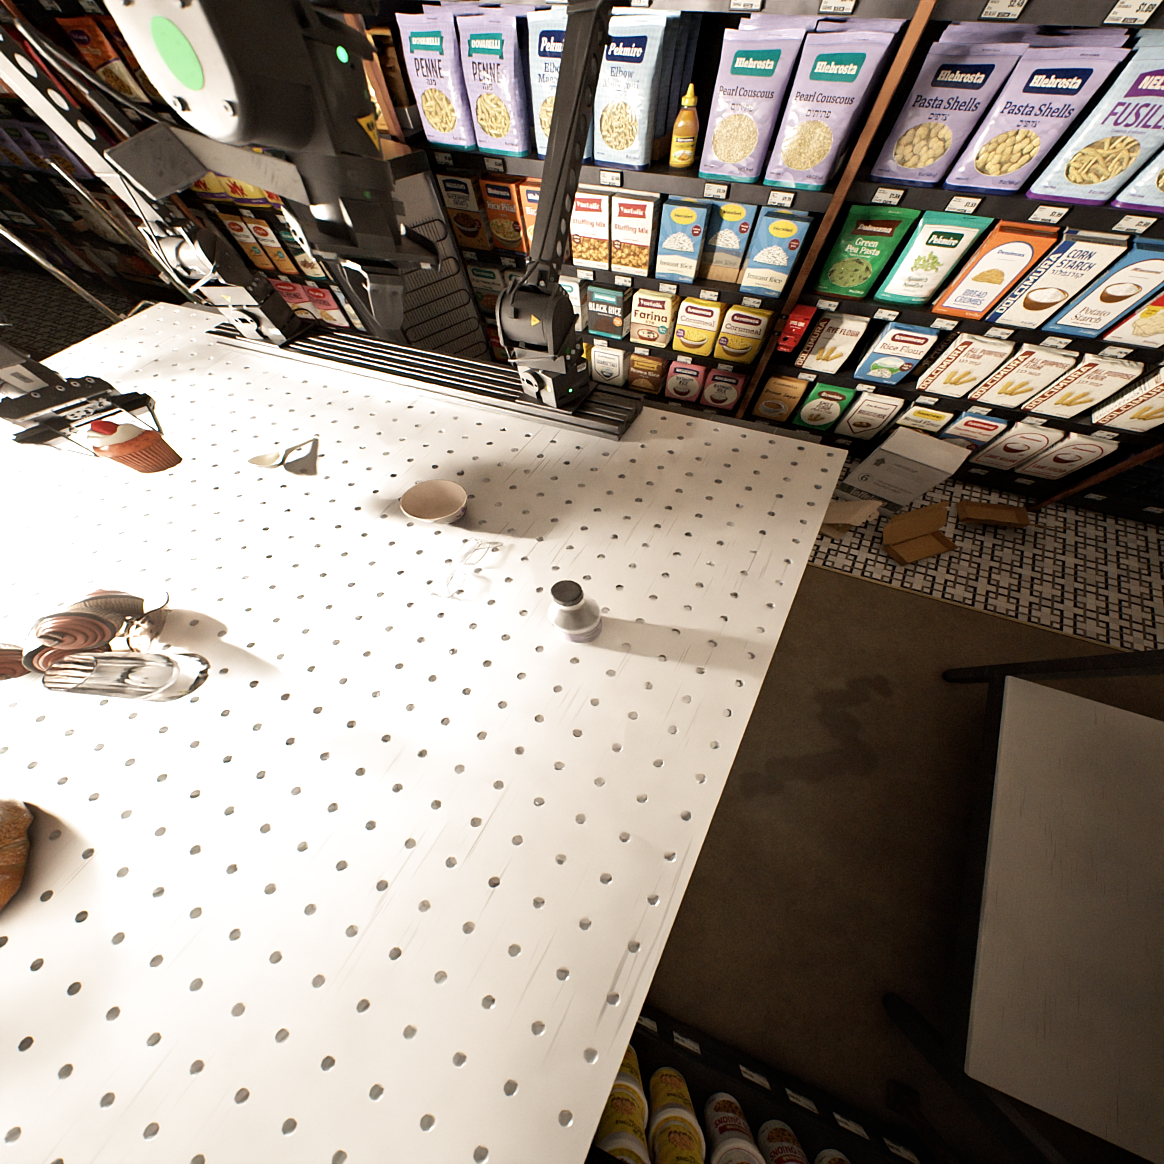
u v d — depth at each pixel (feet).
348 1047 1.103
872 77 2.710
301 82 0.675
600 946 1.199
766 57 2.776
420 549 1.906
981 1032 2.445
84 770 1.455
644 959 1.183
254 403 2.448
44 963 1.198
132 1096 1.065
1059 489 5.037
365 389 2.498
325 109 0.718
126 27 0.599
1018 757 3.184
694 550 1.882
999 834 2.936
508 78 3.273
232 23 0.582
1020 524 5.075
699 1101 2.565
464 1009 1.137
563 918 1.232
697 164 3.567
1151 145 2.538
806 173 3.178
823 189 3.261
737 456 2.174
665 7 2.645
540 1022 1.148
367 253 0.891
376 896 1.265
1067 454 4.594
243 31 0.595
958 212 3.054
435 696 1.567
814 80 2.773
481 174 4.126
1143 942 2.636
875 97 3.357
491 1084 1.066
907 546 5.037
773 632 1.677
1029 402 4.219
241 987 1.166
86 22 3.984
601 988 1.154
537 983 1.161
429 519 1.796
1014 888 2.782
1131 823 2.958
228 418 2.384
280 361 2.626
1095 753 3.190
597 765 1.439
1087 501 5.053
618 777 1.420
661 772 1.425
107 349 2.749
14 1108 1.057
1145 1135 2.241
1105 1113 2.282
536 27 3.030
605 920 1.228
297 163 0.814
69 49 4.439
